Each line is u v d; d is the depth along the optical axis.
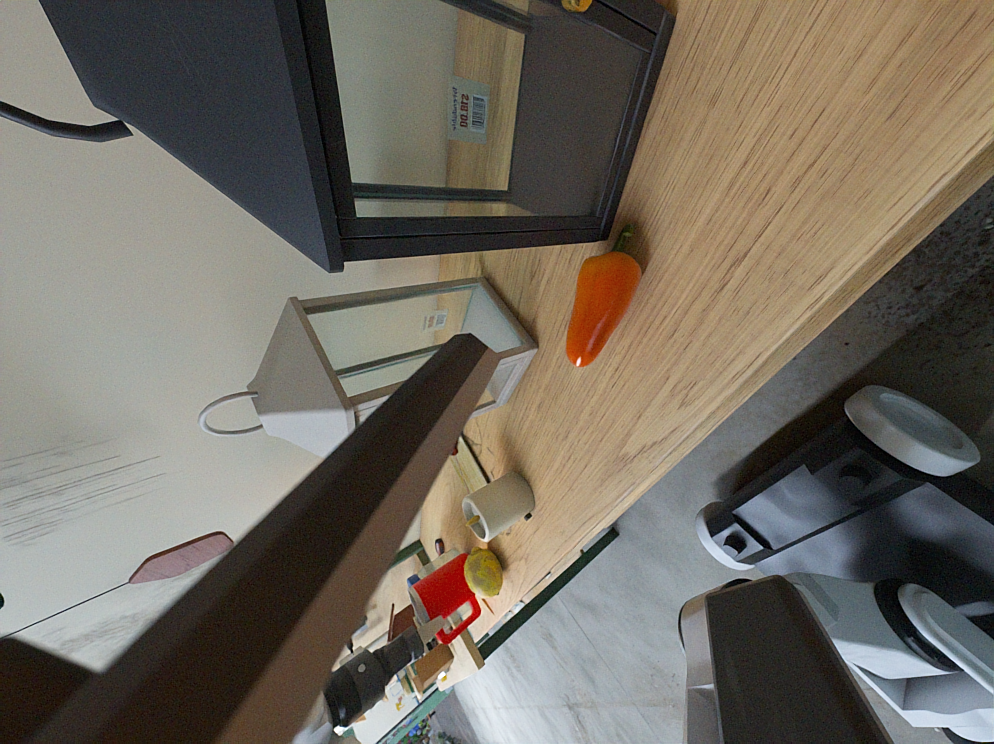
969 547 0.599
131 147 0.244
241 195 0.129
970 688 0.565
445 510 0.857
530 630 2.879
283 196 0.128
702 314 0.227
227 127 0.115
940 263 0.625
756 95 0.173
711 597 0.083
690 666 0.550
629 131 0.213
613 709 2.188
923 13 0.130
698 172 0.203
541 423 0.412
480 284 0.392
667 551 1.380
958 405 0.664
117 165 0.246
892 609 0.595
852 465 0.653
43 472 0.352
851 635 0.558
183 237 0.294
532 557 0.554
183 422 0.406
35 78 0.205
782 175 0.175
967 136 0.131
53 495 0.373
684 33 0.187
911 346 0.686
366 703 0.571
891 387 0.728
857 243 0.162
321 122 0.120
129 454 0.393
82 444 0.356
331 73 0.114
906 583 0.641
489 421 0.515
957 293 0.622
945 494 0.600
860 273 0.402
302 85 0.108
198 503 0.504
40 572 0.426
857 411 0.662
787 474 0.768
